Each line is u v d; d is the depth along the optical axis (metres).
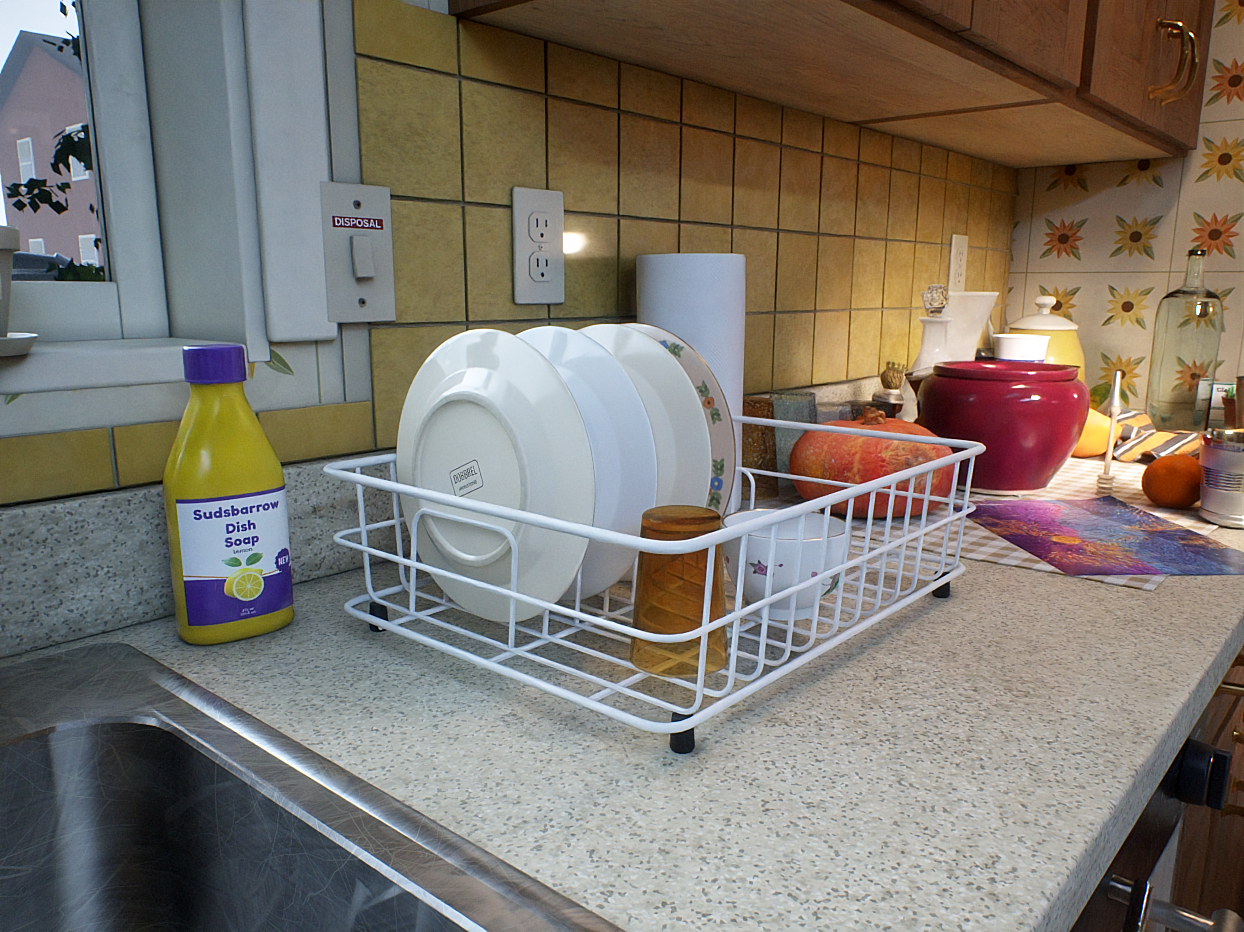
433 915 0.386
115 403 0.690
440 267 0.880
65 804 0.543
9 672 0.610
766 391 1.338
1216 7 1.690
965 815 0.455
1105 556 0.889
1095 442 1.370
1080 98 1.255
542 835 0.437
